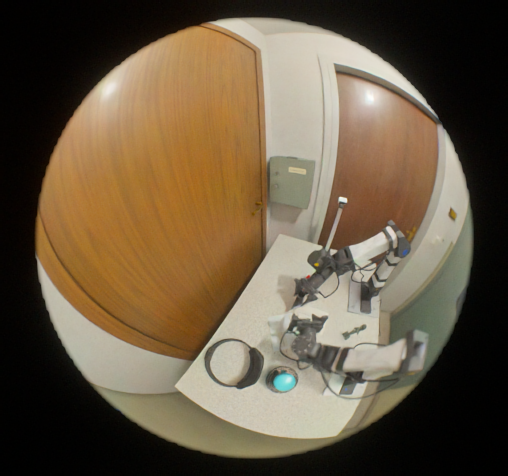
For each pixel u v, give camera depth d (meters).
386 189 0.598
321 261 0.419
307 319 0.352
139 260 0.275
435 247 0.370
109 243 0.188
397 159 0.430
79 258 0.109
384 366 0.082
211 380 0.316
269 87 0.495
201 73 0.178
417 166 0.331
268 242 1.267
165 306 0.379
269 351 0.424
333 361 0.208
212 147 0.384
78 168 0.065
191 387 0.272
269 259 0.812
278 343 0.447
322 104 0.452
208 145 0.367
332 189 0.840
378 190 0.642
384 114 0.297
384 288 0.891
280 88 0.479
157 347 0.331
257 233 0.941
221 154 0.433
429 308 0.305
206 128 0.328
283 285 0.670
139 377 0.212
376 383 0.344
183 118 0.245
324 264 0.411
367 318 0.447
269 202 1.014
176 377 0.451
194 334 0.562
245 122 0.467
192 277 0.485
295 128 0.632
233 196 0.583
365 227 0.842
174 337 0.430
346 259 0.385
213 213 0.503
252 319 0.541
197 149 0.338
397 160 0.434
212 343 0.450
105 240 0.177
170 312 0.403
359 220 0.845
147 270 0.302
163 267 0.354
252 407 0.223
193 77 0.172
